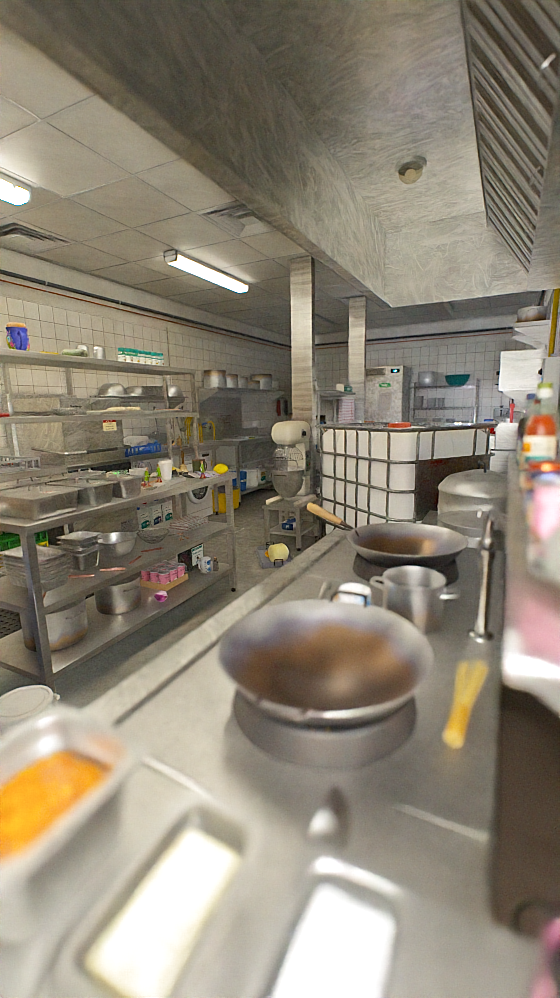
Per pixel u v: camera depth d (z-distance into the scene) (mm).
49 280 4248
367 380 7596
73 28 871
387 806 640
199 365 6370
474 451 3392
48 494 1933
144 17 1026
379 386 7524
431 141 1973
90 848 423
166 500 5190
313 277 4294
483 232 2718
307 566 1580
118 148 2436
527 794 716
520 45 1132
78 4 877
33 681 2283
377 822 616
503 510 2446
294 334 4428
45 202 3040
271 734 737
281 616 1023
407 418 7929
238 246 3942
